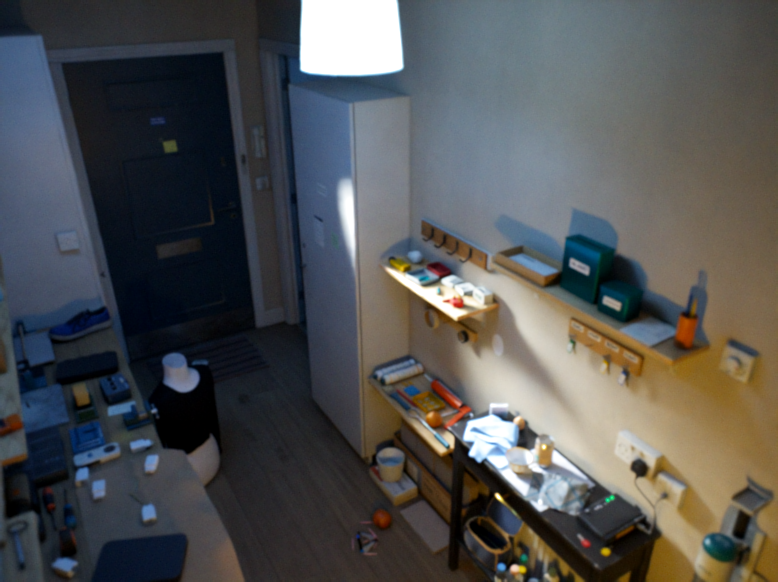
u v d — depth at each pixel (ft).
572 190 6.729
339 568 9.501
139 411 8.429
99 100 12.241
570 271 6.590
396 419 11.322
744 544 5.826
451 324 9.353
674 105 5.474
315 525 10.247
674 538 6.666
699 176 5.432
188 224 14.086
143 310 14.319
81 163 12.472
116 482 7.231
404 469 11.155
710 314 5.660
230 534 10.103
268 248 15.327
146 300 14.265
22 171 9.523
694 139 5.390
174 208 13.789
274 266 15.602
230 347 15.145
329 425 12.513
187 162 13.552
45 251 10.118
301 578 9.352
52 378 9.148
